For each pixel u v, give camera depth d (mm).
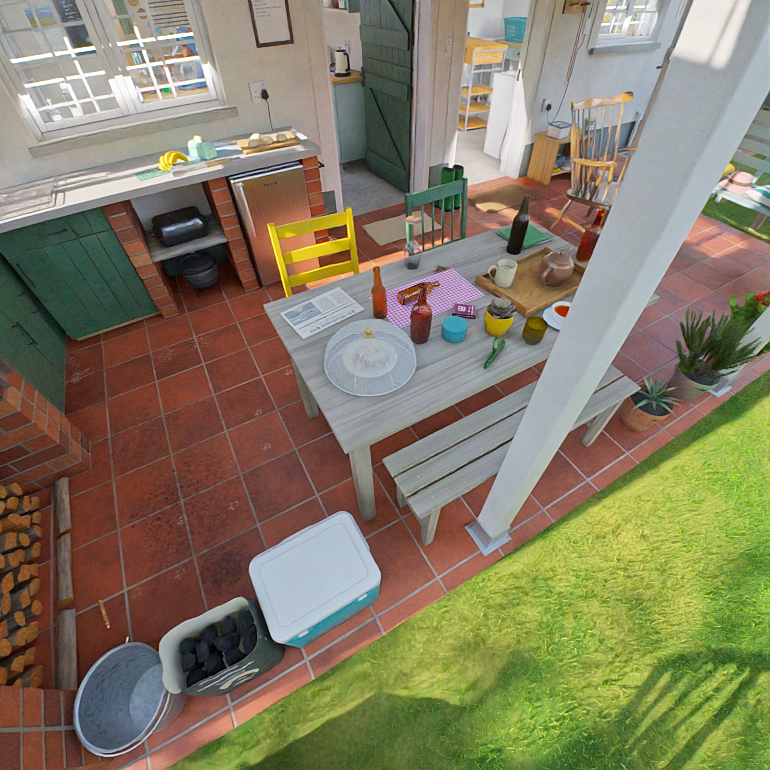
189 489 1879
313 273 1999
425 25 2854
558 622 1470
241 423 2136
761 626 1422
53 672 1384
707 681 1320
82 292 2384
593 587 1547
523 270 1728
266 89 2570
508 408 1615
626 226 598
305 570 1316
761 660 1350
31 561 1655
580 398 891
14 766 877
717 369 1899
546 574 1587
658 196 539
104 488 1889
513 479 1226
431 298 1617
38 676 1351
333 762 1218
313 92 2754
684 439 1995
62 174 2340
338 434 1183
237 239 2647
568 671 1364
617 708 1285
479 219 3633
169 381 2357
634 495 1802
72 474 1911
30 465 1753
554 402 914
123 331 2685
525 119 3800
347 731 1271
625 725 1253
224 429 2114
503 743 1238
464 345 1427
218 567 1636
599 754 1196
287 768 1209
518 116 3858
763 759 1167
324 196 3325
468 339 1448
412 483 1403
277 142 2501
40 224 2045
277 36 2425
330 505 1812
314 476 1913
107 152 2400
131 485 1898
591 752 1212
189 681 1148
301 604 1246
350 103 4046
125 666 1297
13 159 2188
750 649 1372
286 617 1222
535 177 4193
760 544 1623
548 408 942
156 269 2511
